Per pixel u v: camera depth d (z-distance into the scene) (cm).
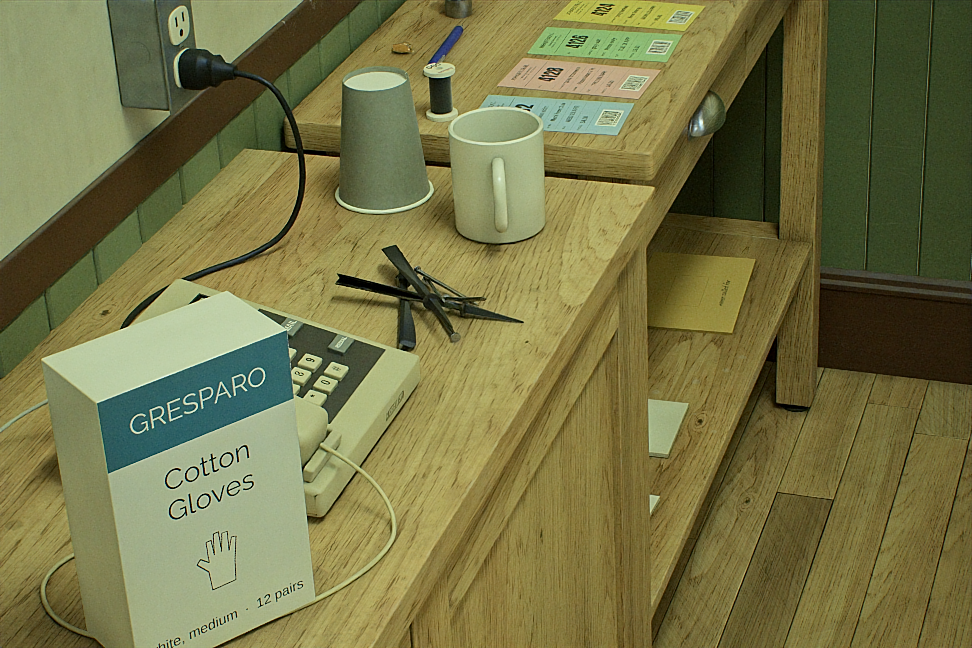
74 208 172.3
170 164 187.9
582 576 190.3
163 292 161.6
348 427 150.4
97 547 128.0
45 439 156.7
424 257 180.5
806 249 311.9
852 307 334.1
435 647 149.2
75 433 124.7
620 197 189.3
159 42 175.2
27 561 142.6
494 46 224.3
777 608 284.3
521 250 180.8
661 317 294.5
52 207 170.4
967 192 320.1
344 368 155.8
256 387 127.2
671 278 304.8
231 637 133.1
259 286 177.2
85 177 175.0
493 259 179.5
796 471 313.9
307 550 134.5
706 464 261.0
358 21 227.4
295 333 158.9
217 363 124.7
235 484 128.9
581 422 183.9
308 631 134.1
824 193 327.8
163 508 126.1
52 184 170.0
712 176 332.9
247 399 127.1
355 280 172.9
